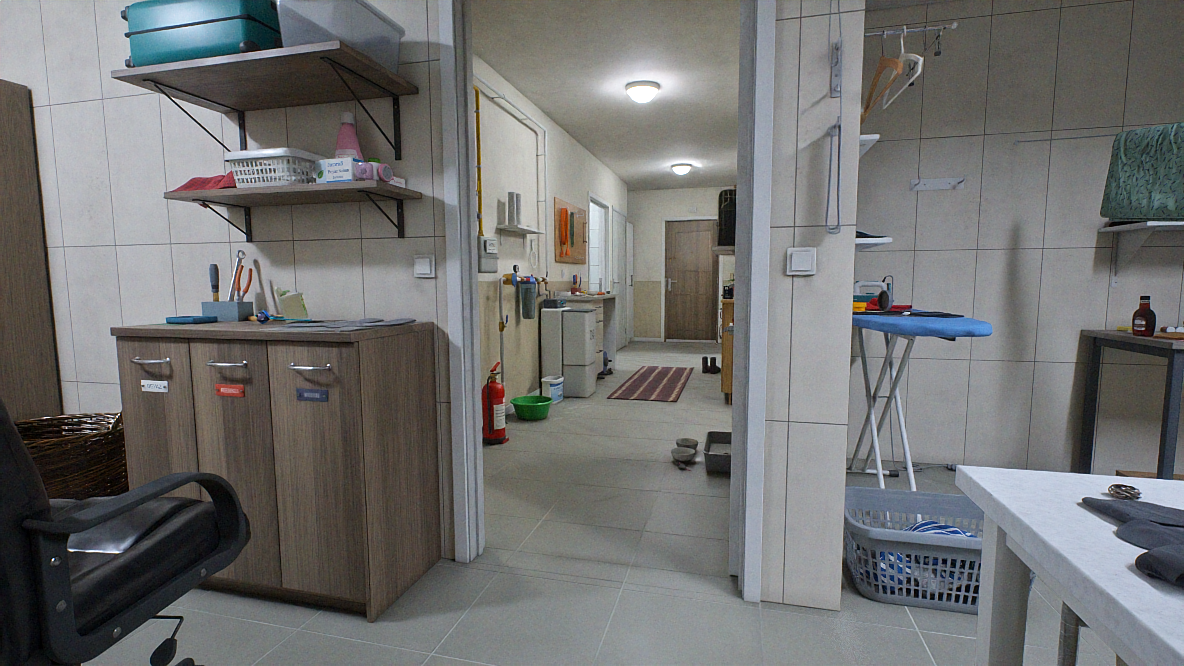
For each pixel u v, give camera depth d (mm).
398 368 1805
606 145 6251
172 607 1787
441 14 1876
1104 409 2914
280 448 1698
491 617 1726
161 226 2287
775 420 1743
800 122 1641
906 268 3085
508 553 2132
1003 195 2936
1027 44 2846
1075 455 2967
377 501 1712
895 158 3046
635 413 4380
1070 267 2891
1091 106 2803
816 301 1678
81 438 1915
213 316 2005
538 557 2100
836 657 1536
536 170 4883
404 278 2025
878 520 2062
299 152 1842
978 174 2955
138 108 2258
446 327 2001
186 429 1786
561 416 4297
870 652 1556
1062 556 488
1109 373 2893
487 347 3999
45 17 2336
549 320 4956
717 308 9225
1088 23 2774
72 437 1904
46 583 810
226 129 2160
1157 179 2115
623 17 3219
